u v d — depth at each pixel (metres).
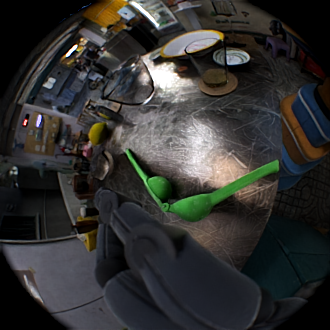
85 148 0.958
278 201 0.594
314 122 0.110
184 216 0.144
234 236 0.155
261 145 0.145
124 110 0.335
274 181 0.131
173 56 0.193
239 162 0.163
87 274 0.291
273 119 0.131
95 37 1.158
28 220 0.687
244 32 0.410
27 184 1.289
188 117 0.214
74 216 0.688
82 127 2.633
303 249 0.121
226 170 0.173
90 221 0.308
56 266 0.207
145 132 0.269
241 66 0.152
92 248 0.325
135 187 0.271
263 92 0.135
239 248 0.146
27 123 0.948
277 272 0.135
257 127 0.148
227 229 0.163
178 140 0.222
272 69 0.531
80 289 0.185
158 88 0.266
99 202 0.058
